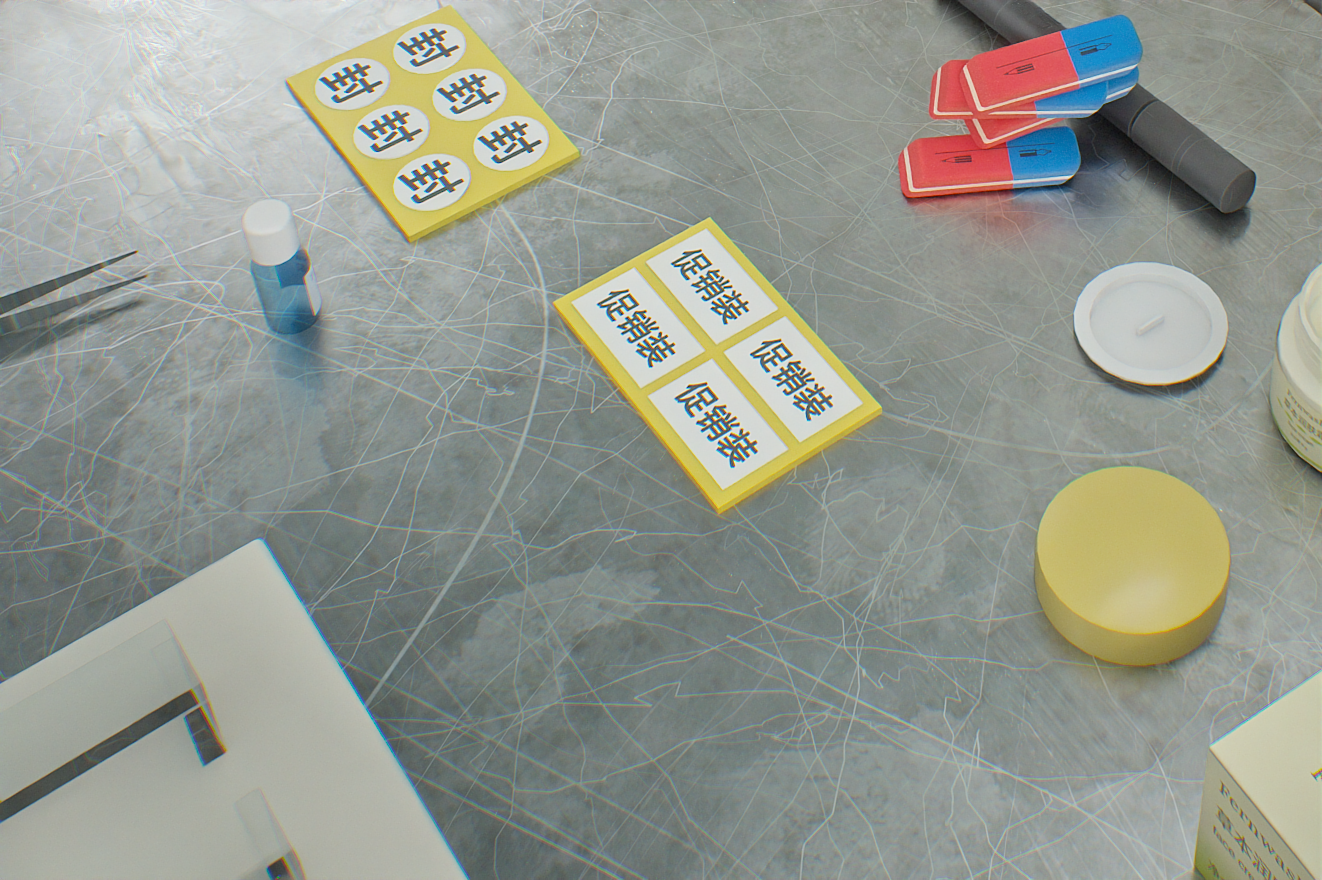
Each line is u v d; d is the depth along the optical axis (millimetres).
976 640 588
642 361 653
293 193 708
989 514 617
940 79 714
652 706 575
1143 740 568
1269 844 502
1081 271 682
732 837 550
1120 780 560
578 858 546
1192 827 551
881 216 699
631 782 560
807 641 588
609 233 694
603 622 593
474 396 648
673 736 569
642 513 618
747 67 749
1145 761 564
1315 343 606
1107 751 566
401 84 740
